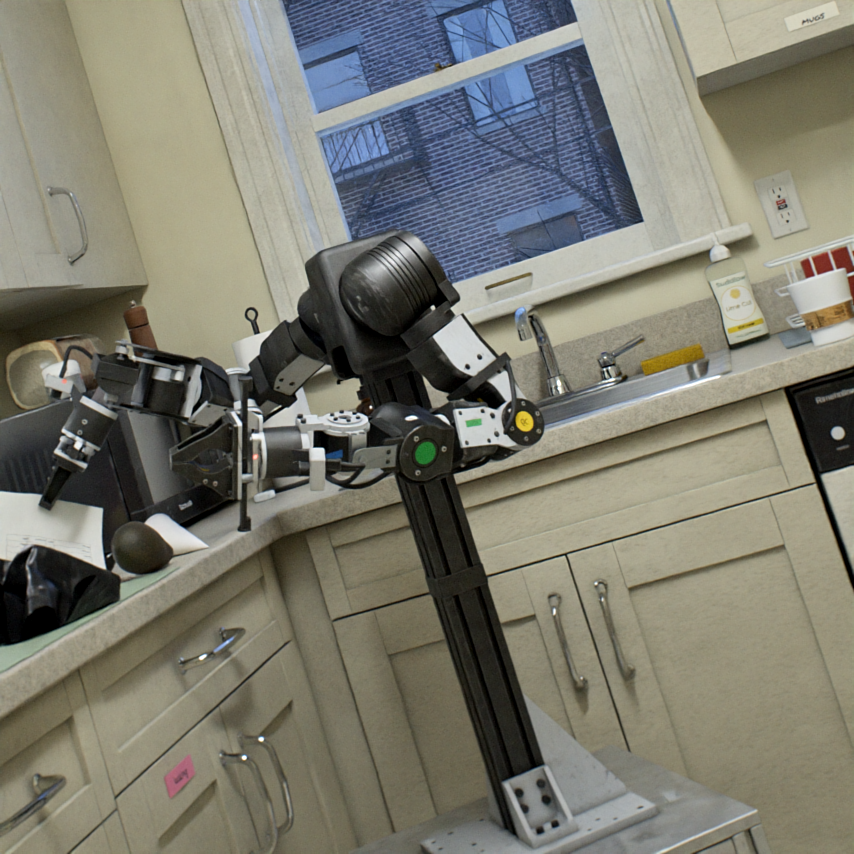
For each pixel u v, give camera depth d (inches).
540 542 90.32
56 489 79.36
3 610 66.48
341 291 75.33
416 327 71.12
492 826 76.97
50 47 118.26
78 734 63.40
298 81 126.10
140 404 81.92
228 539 84.93
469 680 74.75
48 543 78.86
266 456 65.85
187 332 121.09
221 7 121.09
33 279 99.85
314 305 81.94
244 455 66.29
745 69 104.49
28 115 107.71
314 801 86.86
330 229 123.03
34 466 98.99
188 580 77.08
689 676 88.39
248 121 120.05
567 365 113.56
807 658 87.00
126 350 80.08
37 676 60.04
